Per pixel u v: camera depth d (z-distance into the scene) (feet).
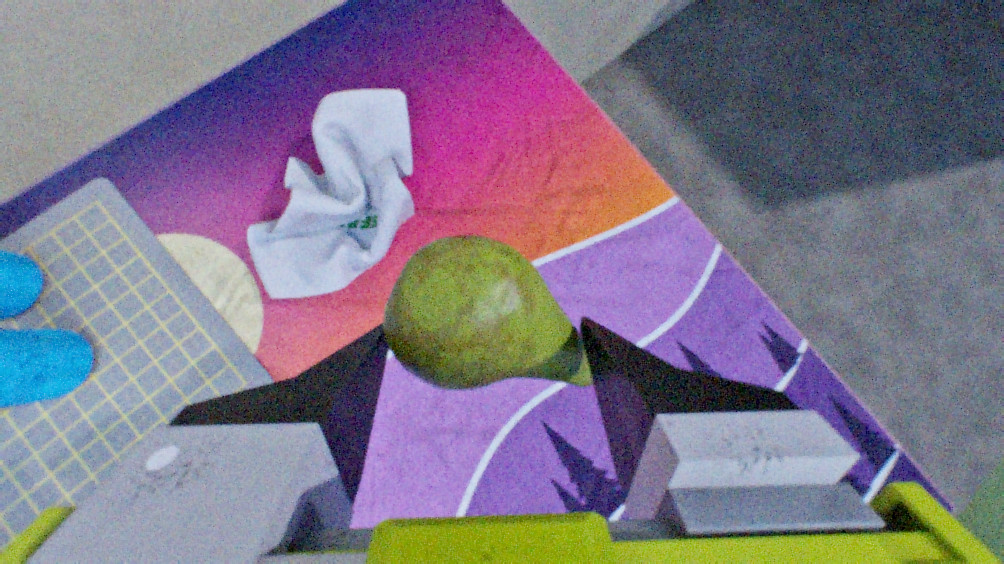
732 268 1.344
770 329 1.318
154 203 1.210
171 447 0.237
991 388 4.537
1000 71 5.381
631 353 0.354
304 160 1.276
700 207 4.611
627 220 1.341
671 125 4.770
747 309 1.323
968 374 4.542
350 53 1.358
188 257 1.191
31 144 1.308
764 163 4.793
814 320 4.489
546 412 1.205
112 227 1.178
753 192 4.709
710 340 1.292
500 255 0.363
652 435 0.264
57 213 1.171
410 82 1.359
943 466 4.321
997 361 4.605
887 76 5.193
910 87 5.196
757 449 0.233
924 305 4.648
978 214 4.941
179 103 1.273
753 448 0.234
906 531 0.243
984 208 4.964
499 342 0.345
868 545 0.215
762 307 1.329
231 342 1.151
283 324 1.181
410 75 1.364
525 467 1.171
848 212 4.778
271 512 0.202
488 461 1.165
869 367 4.448
